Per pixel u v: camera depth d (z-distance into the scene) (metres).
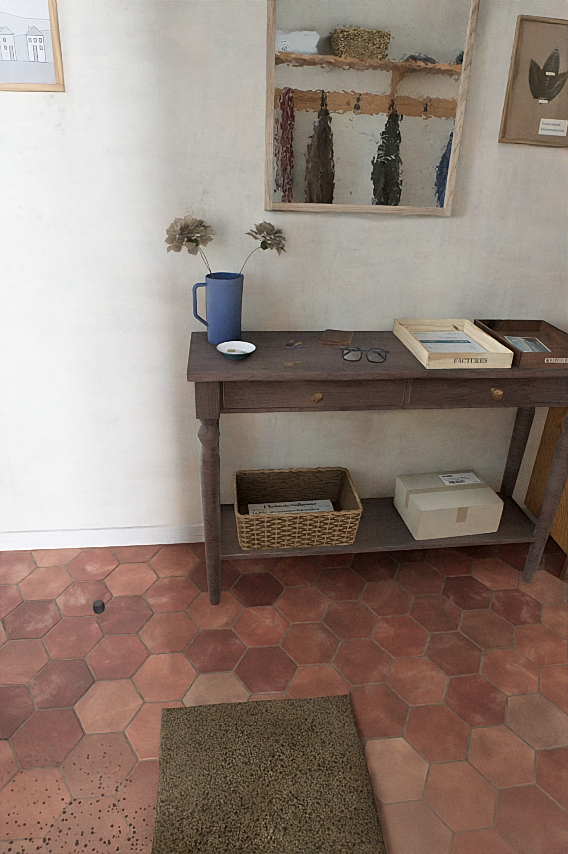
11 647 1.632
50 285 1.638
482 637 1.737
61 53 1.379
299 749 1.373
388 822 1.236
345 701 1.501
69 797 1.257
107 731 1.411
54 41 1.353
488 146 1.614
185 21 1.387
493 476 2.159
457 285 1.795
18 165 1.485
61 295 1.655
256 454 1.983
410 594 1.900
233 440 1.946
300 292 1.742
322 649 1.678
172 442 1.920
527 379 1.594
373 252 1.714
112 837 1.183
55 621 1.731
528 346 1.706
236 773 1.312
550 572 2.019
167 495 2.013
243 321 1.761
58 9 1.340
